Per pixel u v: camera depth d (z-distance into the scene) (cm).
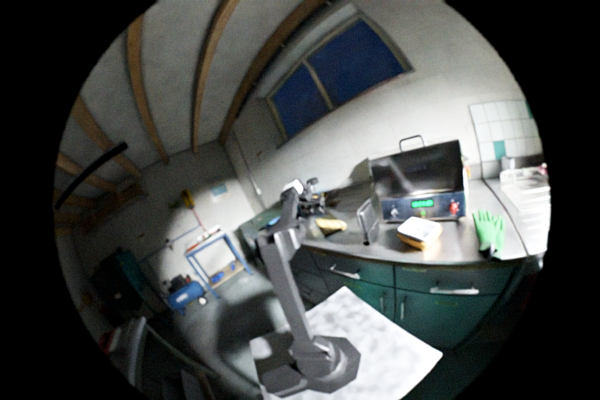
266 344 37.4
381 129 72.1
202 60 60.3
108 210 89.9
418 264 30.7
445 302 26.5
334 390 15.3
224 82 110.6
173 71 55.8
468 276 19.5
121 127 56.0
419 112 51.2
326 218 86.4
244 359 74.5
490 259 12.3
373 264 46.0
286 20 53.0
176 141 162.5
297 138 122.1
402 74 44.9
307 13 43.4
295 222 34.6
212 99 128.2
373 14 26.7
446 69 25.5
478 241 19.3
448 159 27.7
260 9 35.9
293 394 16.1
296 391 17.1
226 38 54.5
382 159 44.4
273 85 122.3
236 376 55.3
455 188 28.8
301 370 20.8
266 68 97.7
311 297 110.8
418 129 56.4
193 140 179.1
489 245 13.7
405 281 37.9
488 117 20.1
